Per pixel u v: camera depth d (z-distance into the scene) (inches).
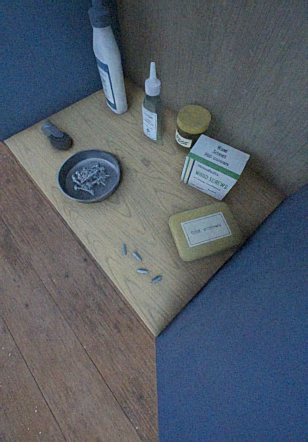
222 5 8.98
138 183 13.30
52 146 14.58
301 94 8.88
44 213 27.15
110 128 15.41
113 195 12.89
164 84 15.16
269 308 4.06
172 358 6.02
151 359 20.35
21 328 21.37
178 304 10.21
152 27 12.63
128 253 11.30
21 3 10.54
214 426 2.76
